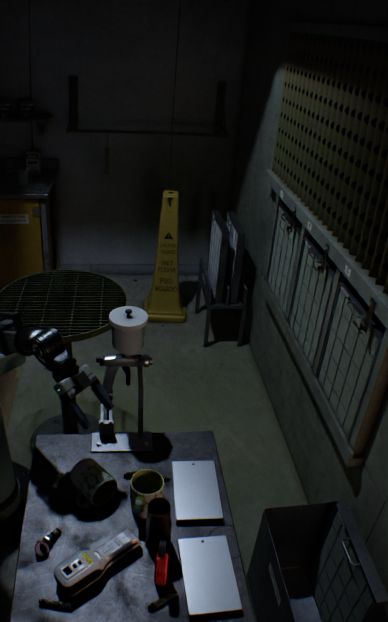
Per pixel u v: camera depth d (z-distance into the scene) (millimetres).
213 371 3226
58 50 3340
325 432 2183
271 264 2852
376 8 1650
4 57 3306
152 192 3971
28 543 1157
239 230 3133
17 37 3252
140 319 1411
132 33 3352
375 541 1696
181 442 1507
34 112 3424
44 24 3236
